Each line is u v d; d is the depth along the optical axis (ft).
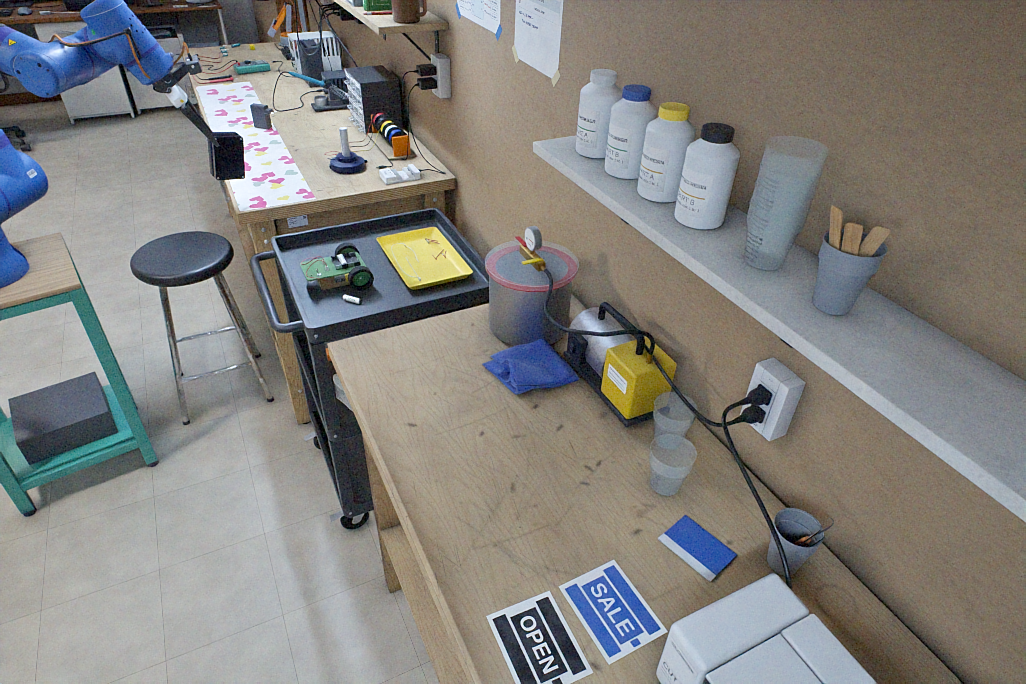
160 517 6.932
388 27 6.005
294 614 6.116
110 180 13.553
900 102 2.507
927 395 2.265
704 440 3.980
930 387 2.300
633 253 4.389
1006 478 1.970
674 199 3.431
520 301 4.413
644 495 3.626
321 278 5.621
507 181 5.916
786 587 2.702
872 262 2.449
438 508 3.510
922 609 2.998
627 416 3.973
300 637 5.942
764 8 2.960
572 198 4.940
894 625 3.057
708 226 3.188
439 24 6.194
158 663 5.715
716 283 2.878
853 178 2.769
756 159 3.222
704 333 3.923
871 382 2.311
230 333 9.528
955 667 2.916
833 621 3.063
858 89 2.649
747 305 2.738
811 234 3.036
